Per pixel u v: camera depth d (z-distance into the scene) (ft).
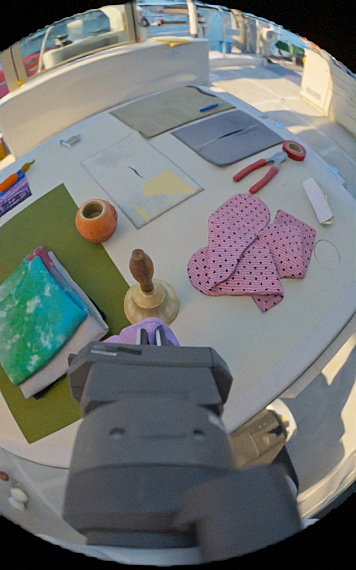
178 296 1.375
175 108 1.991
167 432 0.321
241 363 1.234
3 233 1.601
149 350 0.634
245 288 1.329
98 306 1.375
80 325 1.257
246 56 6.934
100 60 2.459
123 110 2.032
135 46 2.525
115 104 3.380
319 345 1.231
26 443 1.100
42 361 1.190
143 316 1.260
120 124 1.946
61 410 1.180
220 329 1.302
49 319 1.269
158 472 0.255
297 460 2.810
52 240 1.542
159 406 0.378
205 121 1.897
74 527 0.198
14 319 1.295
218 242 1.416
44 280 1.303
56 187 1.708
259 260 1.368
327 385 3.216
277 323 1.293
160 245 1.485
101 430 0.343
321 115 5.801
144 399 0.393
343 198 1.581
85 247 1.507
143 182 1.659
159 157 1.743
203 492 0.200
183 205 1.578
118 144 1.830
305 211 1.537
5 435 1.109
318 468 2.663
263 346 1.256
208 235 1.494
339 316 1.277
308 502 2.195
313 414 3.076
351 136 5.480
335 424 2.941
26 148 3.101
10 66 1.747
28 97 2.367
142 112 1.991
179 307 1.354
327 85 4.551
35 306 1.307
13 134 2.736
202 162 1.712
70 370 0.587
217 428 0.378
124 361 0.585
